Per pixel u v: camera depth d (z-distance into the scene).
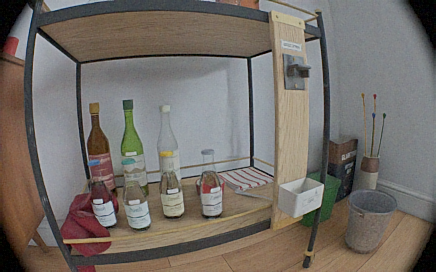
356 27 0.933
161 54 0.678
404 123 0.763
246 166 0.885
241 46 0.636
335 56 1.132
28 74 0.224
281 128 0.415
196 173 0.882
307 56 1.032
